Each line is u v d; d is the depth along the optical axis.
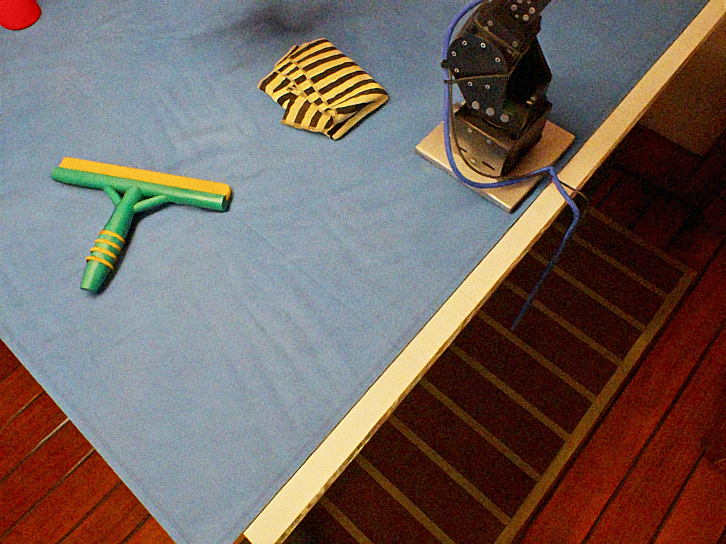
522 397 1.360
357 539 1.224
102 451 0.595
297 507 0.566
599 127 0.789
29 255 0.714
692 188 1.554
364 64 0.858
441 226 0.715
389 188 0.746
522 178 0.714
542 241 1.566
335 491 1.272
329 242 0.709
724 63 1.276
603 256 1.537
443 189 0.743
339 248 0.704
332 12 0.918
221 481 0.577
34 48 0.898
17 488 1.300
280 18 0.914
